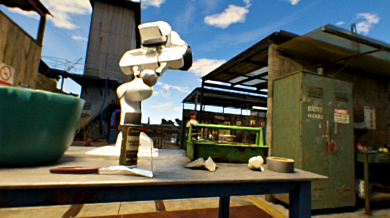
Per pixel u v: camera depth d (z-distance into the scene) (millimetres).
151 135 7225
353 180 2568
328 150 2421
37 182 426
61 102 607
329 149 2477
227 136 1139
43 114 569
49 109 580
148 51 591
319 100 2495
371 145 3510
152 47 617
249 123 11069
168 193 558
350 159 2586
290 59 3114
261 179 607
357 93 3579
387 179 3380
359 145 2756
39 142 571
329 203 2393
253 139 10202
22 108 537
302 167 2304
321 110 2491
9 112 524
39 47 3605
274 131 2803
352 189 2547
